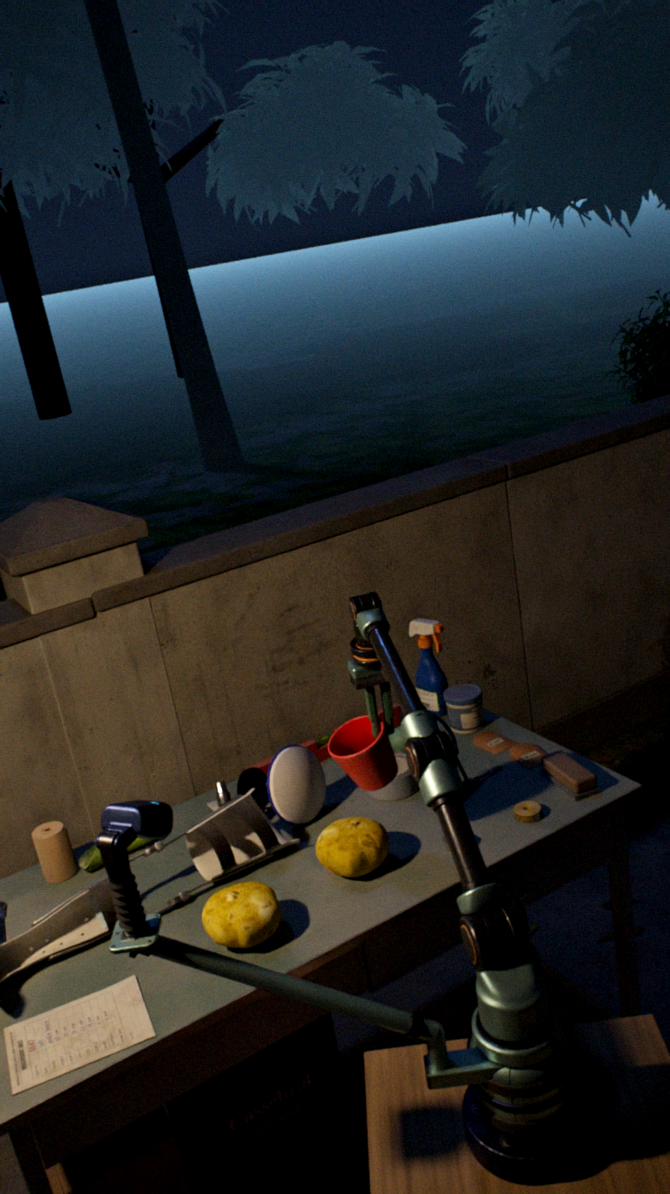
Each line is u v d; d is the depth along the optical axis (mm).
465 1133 1428
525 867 1842
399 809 1976
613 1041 1538
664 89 11687
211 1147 1843
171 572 2634
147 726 2704
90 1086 1456
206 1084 1809
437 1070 1330
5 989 1665
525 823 1859
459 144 18100
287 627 2857
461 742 2185
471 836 1400
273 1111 1897
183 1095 1790
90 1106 1499
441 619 3122
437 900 1715
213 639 2751
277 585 2814
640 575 3517
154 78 14336
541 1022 1314
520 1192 1329
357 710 3036
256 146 16863
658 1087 1446
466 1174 1367
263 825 1840
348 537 2896
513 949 1325
